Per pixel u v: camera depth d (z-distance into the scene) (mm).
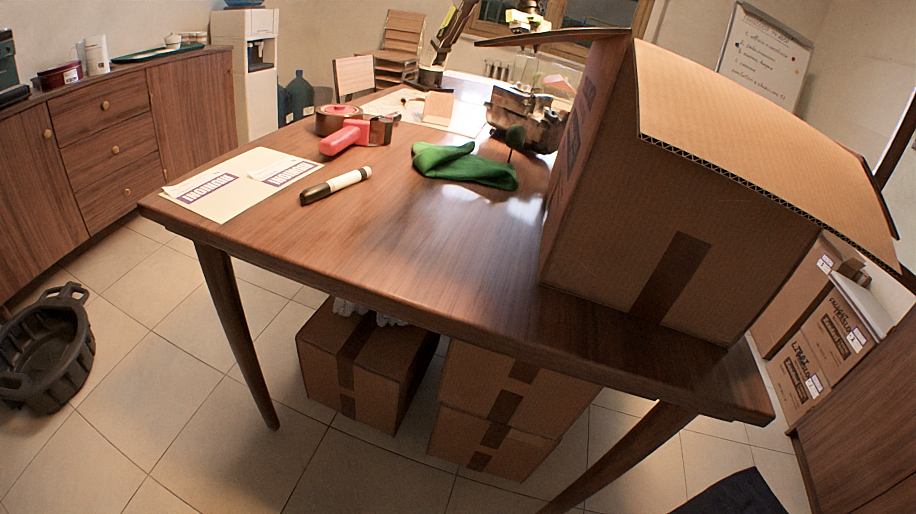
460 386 735
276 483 820
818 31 1602
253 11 1595
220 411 927
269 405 850
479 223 529
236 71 1778
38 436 636
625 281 403
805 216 186
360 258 417
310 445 927
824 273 1264
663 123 202
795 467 1068
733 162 194
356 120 659
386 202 528
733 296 368
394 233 469
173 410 880
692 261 361
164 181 1446
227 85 1610
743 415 345
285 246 408
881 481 628
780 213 297
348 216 481
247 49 1764
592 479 616
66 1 791
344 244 432
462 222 522
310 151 631
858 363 953
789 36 1542
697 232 342
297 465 873
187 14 1477
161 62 1153
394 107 946
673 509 925
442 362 1254
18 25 634
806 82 1808
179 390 934
